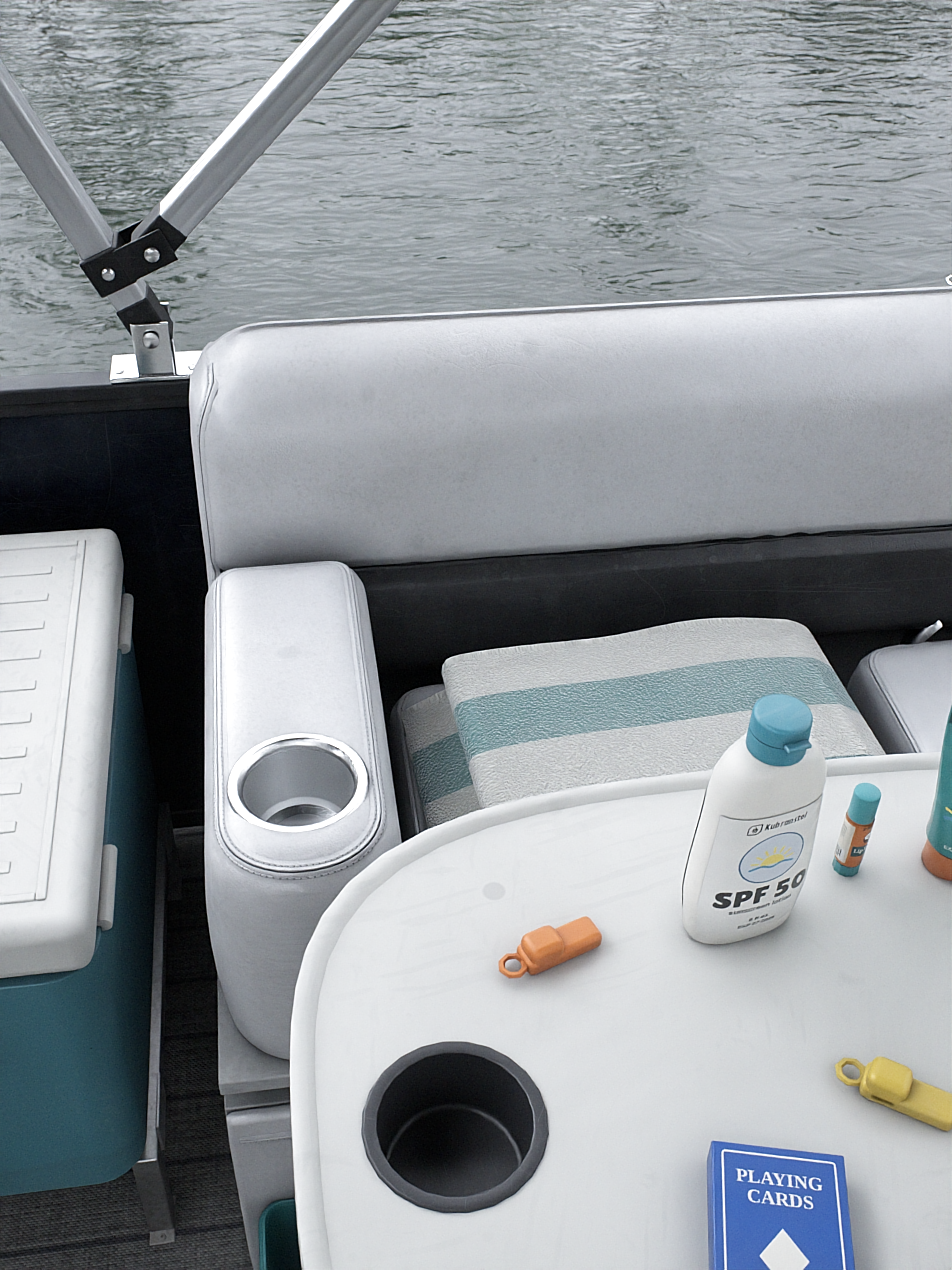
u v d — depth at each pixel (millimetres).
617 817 879
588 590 1357
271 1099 1163
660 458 1301
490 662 1269
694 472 1312
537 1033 755
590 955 796
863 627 1424
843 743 1203
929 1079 738
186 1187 1412
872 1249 666
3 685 1209
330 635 1177
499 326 1281
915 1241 669
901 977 788
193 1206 1397
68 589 1316
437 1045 745
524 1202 680
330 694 1121
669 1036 755
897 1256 663
